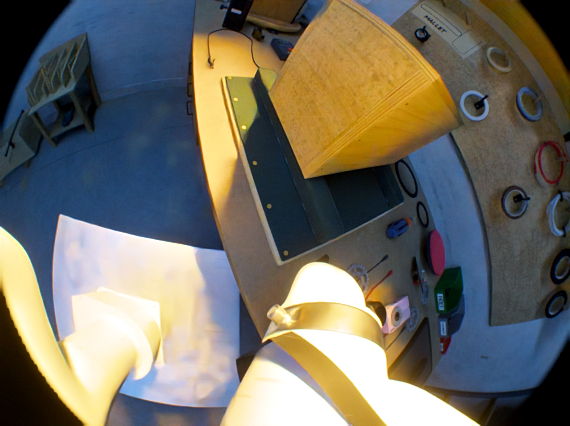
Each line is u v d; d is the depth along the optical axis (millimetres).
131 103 882
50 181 421
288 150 270
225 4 442
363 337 69
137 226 774
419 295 398
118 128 805
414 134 208
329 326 73
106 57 455
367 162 285
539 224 190
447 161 479
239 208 246
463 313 435
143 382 134
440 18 248
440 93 105
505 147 273
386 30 93
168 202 905
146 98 956
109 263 190
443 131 240
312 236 270
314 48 162
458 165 447
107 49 408
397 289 355
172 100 1067
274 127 289
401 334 325
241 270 222
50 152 417
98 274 171
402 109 124
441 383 463
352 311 84
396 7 356
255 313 211
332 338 66
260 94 302
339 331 70
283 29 471
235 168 260
